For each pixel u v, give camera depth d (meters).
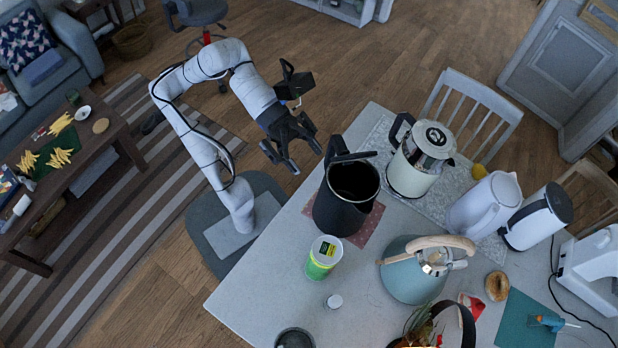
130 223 1.485
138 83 2.052
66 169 1.143
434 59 2.571
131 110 1.904
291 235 0.796
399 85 2.284
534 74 2.168
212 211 1.273
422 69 2.450
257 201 1.309
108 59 2.208
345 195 0.830
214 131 1.864
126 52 2.115
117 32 2.119
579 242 0.737
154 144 1.771
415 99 2.219
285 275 0.738
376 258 0.782
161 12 2.654
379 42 2.595
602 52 1.578
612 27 1.377
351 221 0.711
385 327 0.686
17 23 1.338
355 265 0.768
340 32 2.613
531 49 2.034
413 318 0.701
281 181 1.728
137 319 1.233
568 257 0.754
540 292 0.748
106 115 1.330
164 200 1.583
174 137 1.813
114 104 1.924
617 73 1.563
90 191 1.404
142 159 1.587
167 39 2.382
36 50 1.497
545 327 0.684
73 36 1.504
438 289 0.668
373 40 2.601
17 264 1.004
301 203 0.848
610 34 1.408
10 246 0.923
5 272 1.184
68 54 1.610
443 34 2.887
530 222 0.713
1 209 0.976
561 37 1.763
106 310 1.224
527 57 2.110
